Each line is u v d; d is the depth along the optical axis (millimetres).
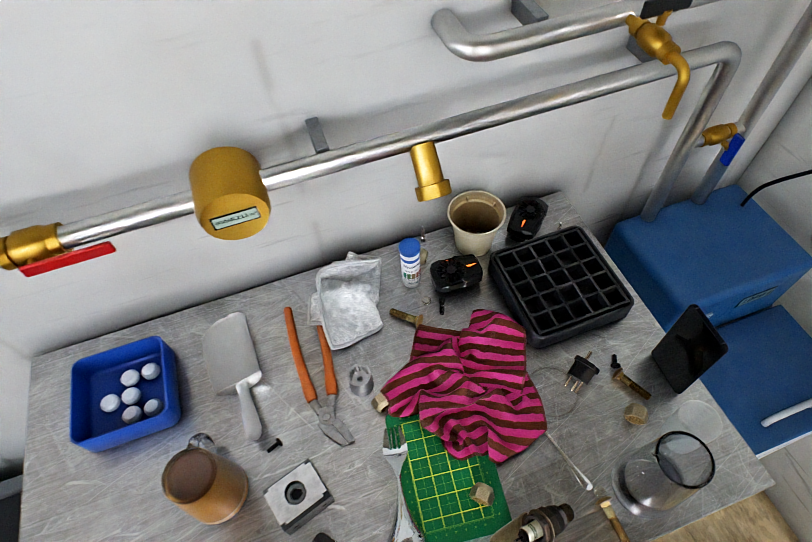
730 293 924
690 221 1014
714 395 971
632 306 771
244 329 801
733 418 945
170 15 506
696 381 738
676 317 929
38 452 722
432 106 711
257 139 654
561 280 838
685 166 1073
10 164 567
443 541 634
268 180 601
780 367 996
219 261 806
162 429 725
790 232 1117
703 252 971
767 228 996
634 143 946
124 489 688
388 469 688
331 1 550
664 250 977
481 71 693
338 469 691
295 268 887
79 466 708
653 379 742
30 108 528
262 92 605
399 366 771
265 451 709
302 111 644
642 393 721
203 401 753
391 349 787
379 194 814
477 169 849
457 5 605
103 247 559
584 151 912
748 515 1418
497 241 895
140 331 825
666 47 548
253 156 614
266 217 598
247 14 530
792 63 773
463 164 827
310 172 611
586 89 668
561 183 965
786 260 953
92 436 727
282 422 731
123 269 749
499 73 706
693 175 1115
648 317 799
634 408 692
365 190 795
